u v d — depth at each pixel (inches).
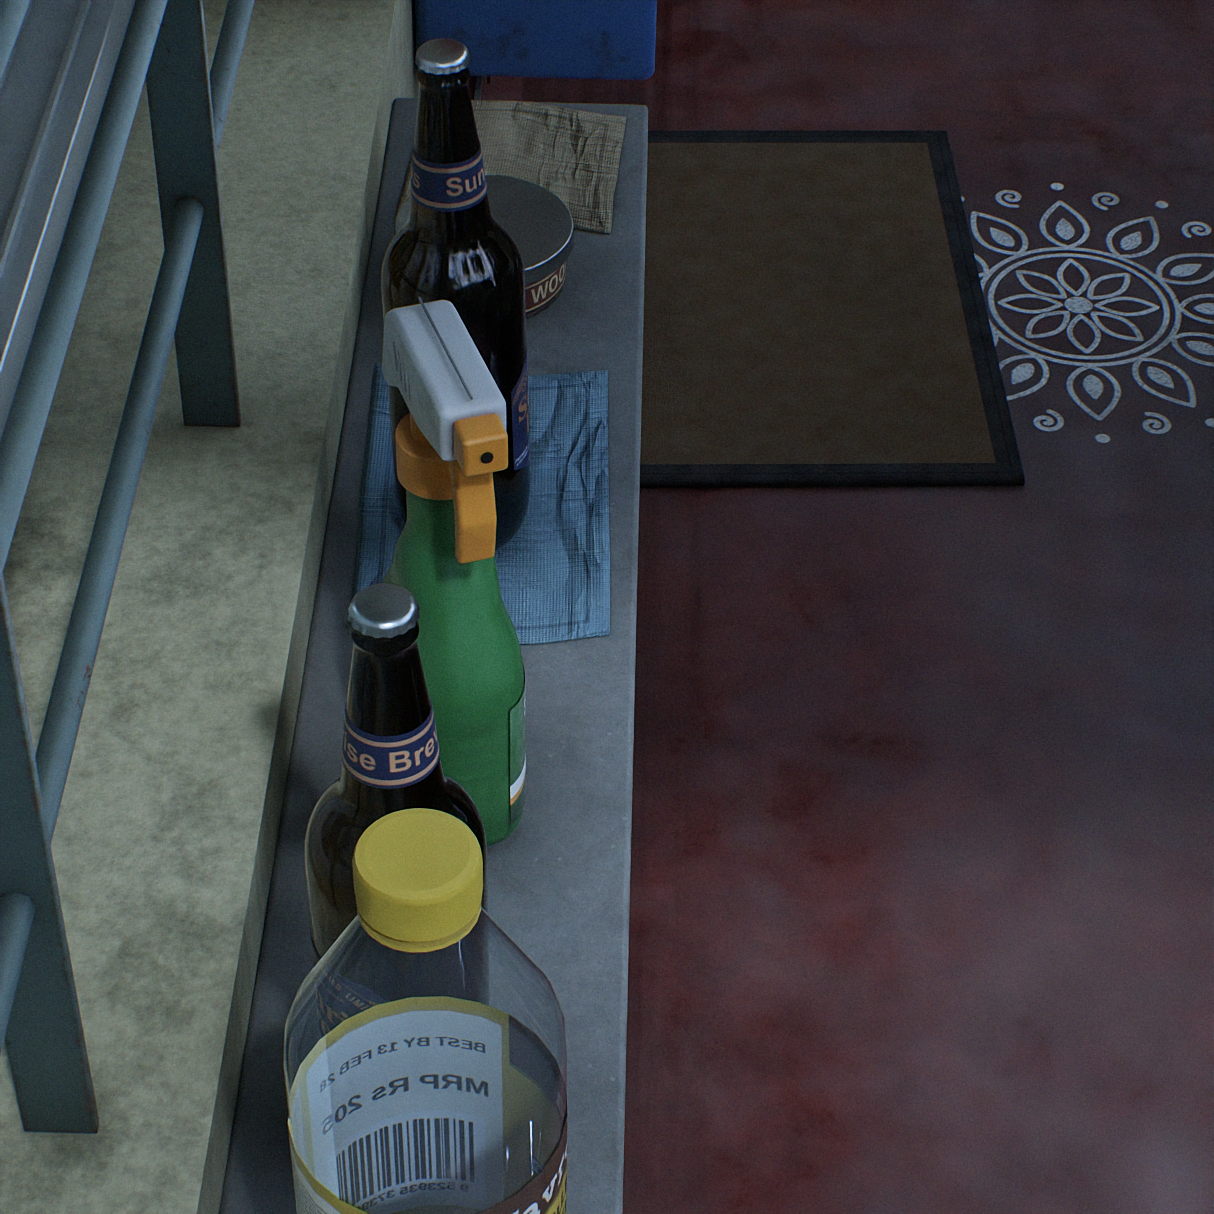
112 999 37.44
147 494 45.57
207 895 38.90
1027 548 99.35
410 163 56.10
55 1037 34.39
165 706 41.78
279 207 52.06
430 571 38.93
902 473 101.95
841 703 93.08
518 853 41.75
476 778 40.52
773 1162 78.69
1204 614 96.82
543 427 49.61
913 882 86.96
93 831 39.79
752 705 92.91
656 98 122.17
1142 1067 81.54
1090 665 94.73
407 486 38.15
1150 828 88.93
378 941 27.96
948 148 118.89
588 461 48.89
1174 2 129.50
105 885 39.01
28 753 30.95
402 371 37.31
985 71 124.44
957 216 114.92
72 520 45.04
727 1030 82.30
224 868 39.29
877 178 117.00
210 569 44.18
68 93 52.93
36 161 50.94
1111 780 90.54
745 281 111.09
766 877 87.00
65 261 34.54
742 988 83.54
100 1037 36.94
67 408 47.28
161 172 43.48
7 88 53.03
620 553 47.06
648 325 108.69
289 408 47.39
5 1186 35.09
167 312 41.47
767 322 108.99
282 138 53.89
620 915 40.84
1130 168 118.56
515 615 45.77
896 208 115.29
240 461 46.27
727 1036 82.12
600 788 42.82
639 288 53.00
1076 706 93.17
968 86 123.43
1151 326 109.82
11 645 29.85
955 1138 79.45
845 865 87.46
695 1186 78.01
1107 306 110.80
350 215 51.90
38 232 49.35
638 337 51.80
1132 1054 81.90
